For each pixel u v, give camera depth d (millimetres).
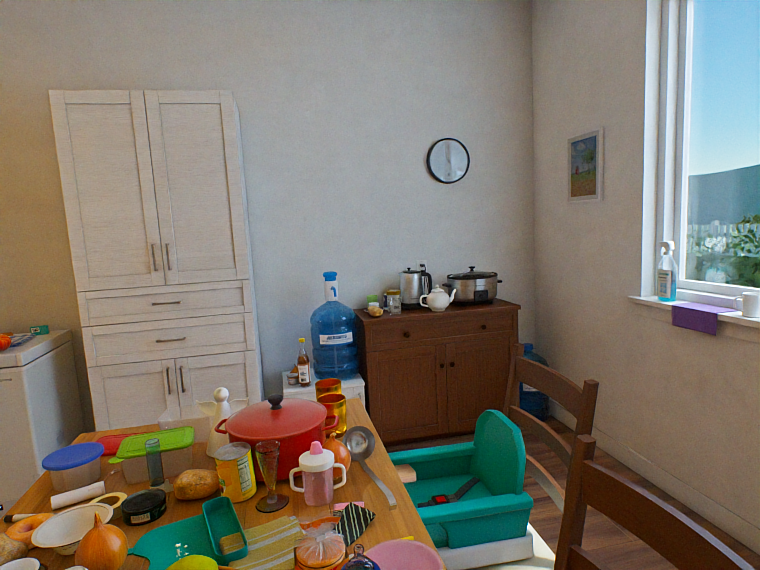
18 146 2548
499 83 3062
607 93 2442
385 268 3050
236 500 1024
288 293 2940
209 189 2360
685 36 2120
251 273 2670
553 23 2838
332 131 2880
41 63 2525
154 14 2608
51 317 2680
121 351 2364
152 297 2364
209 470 1069
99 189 2258
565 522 858
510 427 1261
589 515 2120
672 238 2272
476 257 3171
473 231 3145
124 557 817
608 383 2617
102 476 1173
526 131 3139
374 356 2702
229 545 860
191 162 2328
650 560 1829
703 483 2063
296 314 2966
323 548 731
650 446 2349
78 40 2548
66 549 862
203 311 2416
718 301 2005
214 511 989
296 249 2919
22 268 2621
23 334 2460
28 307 2650
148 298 2361
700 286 2149
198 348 2432
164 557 861
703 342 2005
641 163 2258
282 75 2783
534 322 3320
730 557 586
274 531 899
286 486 1081
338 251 2974
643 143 2236
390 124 2948
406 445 2880
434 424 2839
